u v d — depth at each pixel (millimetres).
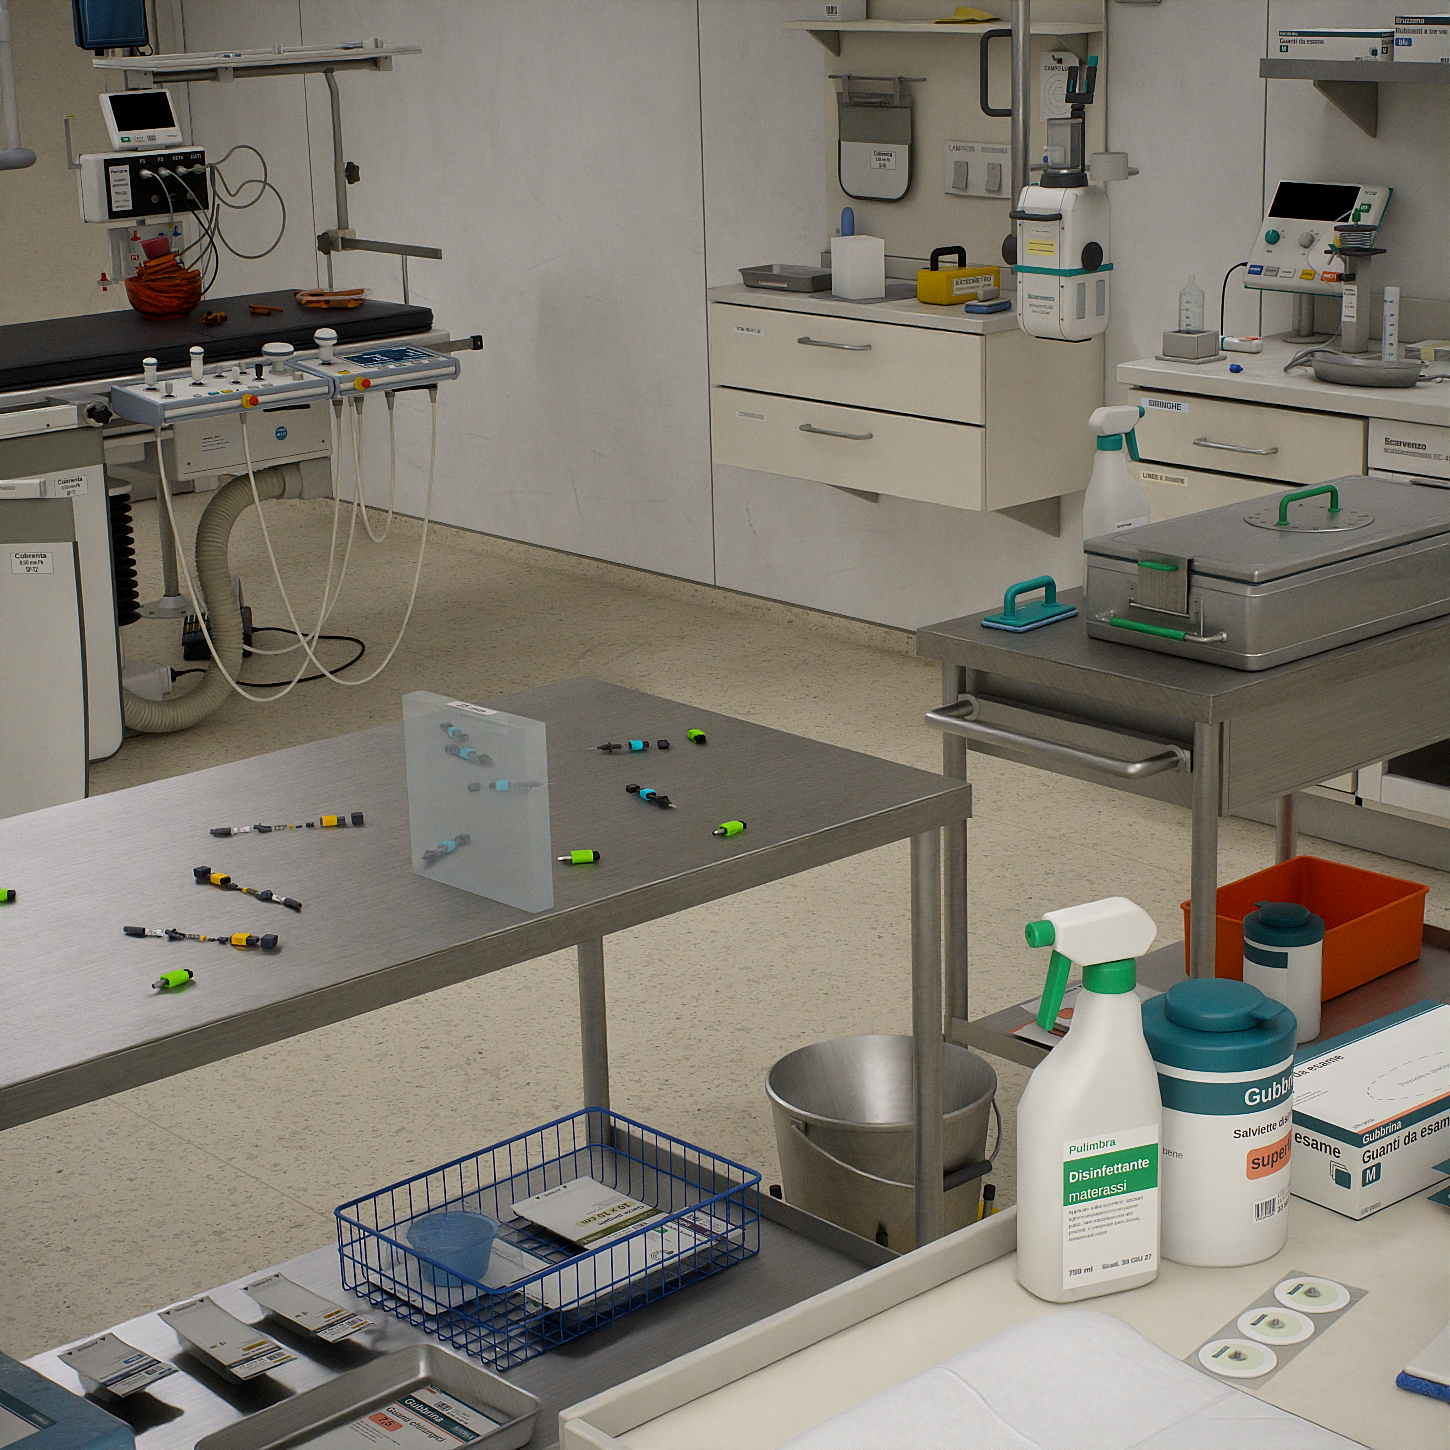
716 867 2821
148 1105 4558
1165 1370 1794
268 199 8861
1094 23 6254
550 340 7961
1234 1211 1942
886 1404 1724
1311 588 3633
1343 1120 2023
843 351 6518
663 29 7356
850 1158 3568
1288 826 4429
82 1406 2769
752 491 7460
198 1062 2454
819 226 7076
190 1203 4208
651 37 7396
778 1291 3245
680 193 7434
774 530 7426
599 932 2734
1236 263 6149
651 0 7368
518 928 2666
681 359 7564
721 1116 4454
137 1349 3097
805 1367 1840
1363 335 5654
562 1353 3120
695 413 7566
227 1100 4568
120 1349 3098
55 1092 2365
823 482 6656
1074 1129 1876
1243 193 6098
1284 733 3664
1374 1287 1924
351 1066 4687
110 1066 2396
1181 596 3638
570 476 8018
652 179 7505
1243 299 6154
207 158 9071
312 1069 4680
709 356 7478
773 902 5394
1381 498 3952
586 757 3179
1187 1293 1923
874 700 6725
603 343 7791
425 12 8082
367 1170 4300
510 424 8175
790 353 6651
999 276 6477
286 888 2781
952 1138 3581
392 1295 3257
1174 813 5845
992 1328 1883
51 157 8804
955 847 3926
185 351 6475
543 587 7928
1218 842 5661
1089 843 5676
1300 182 5921
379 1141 4400
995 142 6569
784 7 7013
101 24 7206
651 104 7448
